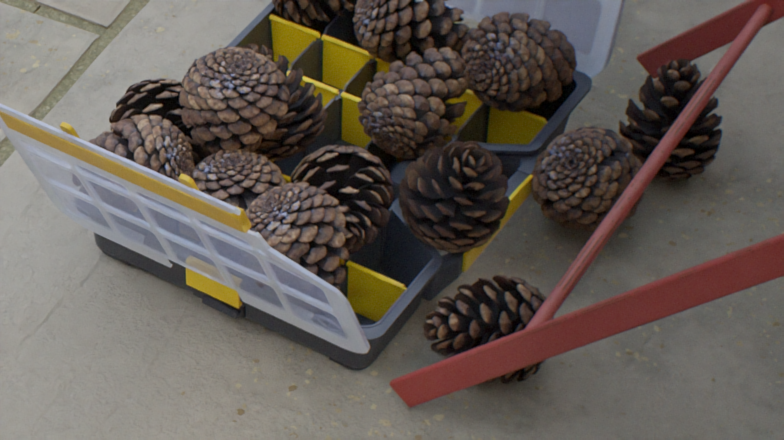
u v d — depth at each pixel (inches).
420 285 56.71
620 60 65.40
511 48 59.59
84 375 58.28
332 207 54.79
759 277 46.59
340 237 54.80
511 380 55.77
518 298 56.71
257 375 57.73
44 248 61.82
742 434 55.06
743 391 56.03
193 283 58.36
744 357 56.83
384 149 60.18
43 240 62.05
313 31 64.42
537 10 62.37
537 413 56.03
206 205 51.57
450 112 59.31
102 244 60.79
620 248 59.93
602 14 61.26
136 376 58.08
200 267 57.72
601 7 67.16
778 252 45.87
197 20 68.41
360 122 60.21
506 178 56.81
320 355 58.04
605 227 55.01
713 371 56.57
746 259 46.49
